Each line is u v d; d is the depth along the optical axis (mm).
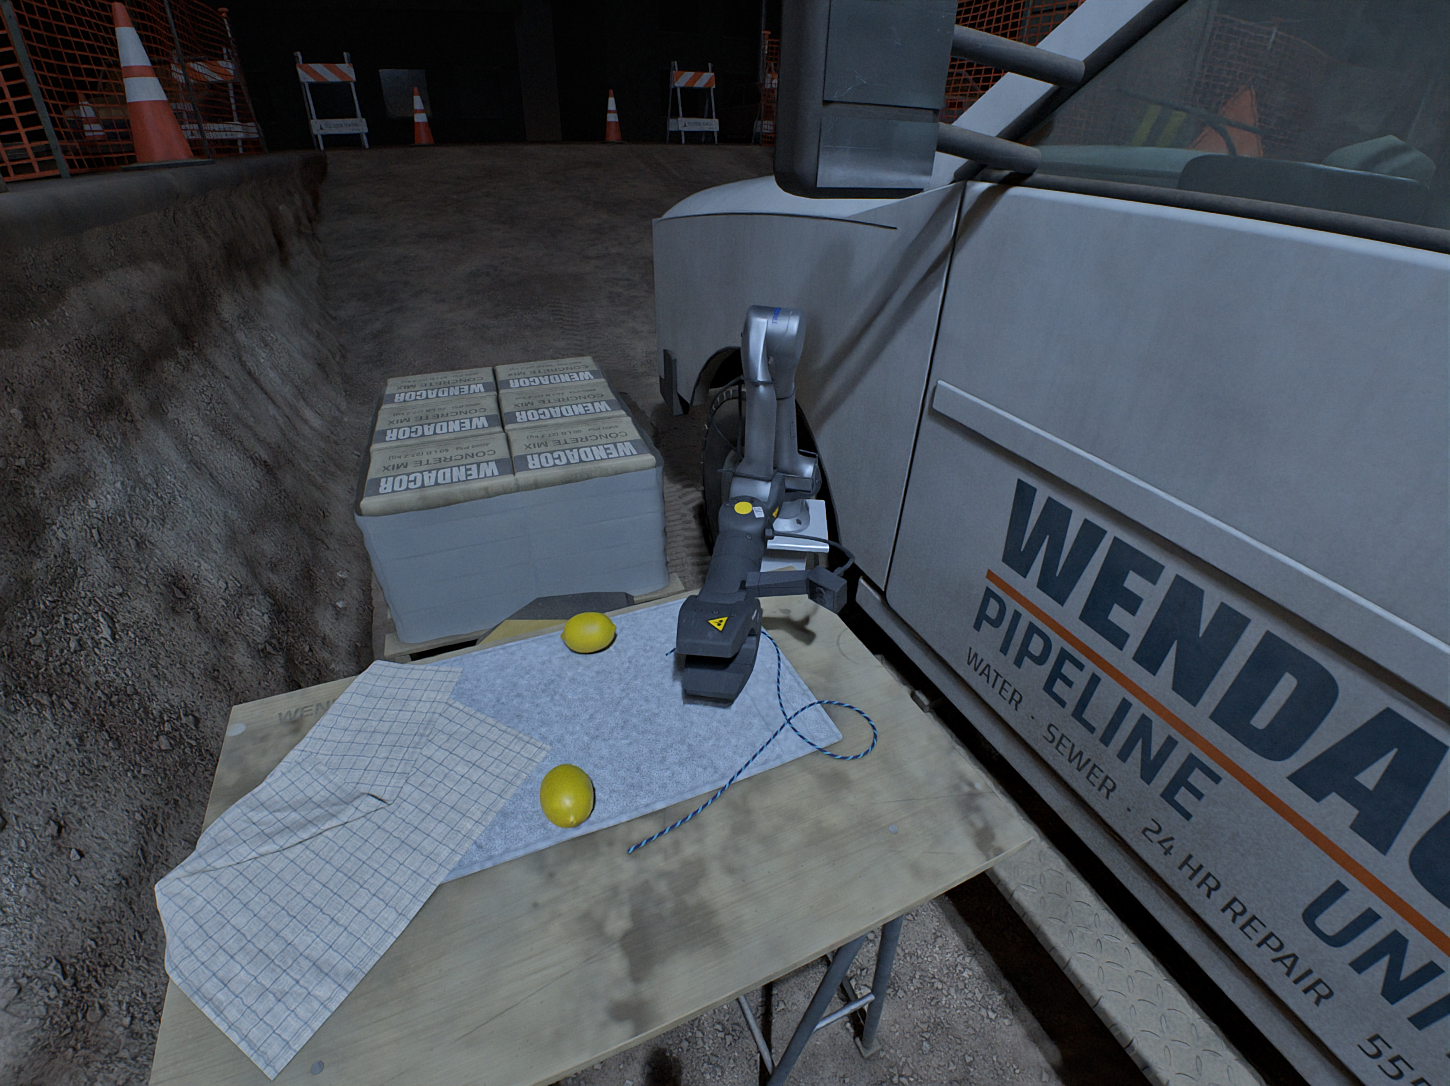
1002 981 1178
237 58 5412
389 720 718
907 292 1016
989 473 931
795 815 637
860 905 560
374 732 702
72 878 824
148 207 1901
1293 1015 650
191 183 2317
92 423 1331
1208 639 670
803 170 669
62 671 1011
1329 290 502
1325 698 568
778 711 749
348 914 532
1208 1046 760
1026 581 907
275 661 1494
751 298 1533
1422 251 443
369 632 1980
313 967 496
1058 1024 1110
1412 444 471
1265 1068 1028
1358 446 507
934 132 690
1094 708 837
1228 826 684
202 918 521
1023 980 1175
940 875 584
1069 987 1165
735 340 1672
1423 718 495
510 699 755
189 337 2008
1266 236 537
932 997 1156
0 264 1176
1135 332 677
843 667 818
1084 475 773
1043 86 758
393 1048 452
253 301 2784
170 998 466
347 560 2195
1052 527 843
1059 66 681
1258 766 641
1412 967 524
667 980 504
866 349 1153
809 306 1300
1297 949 627
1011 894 956
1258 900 662
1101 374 727
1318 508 546
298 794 633
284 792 633
